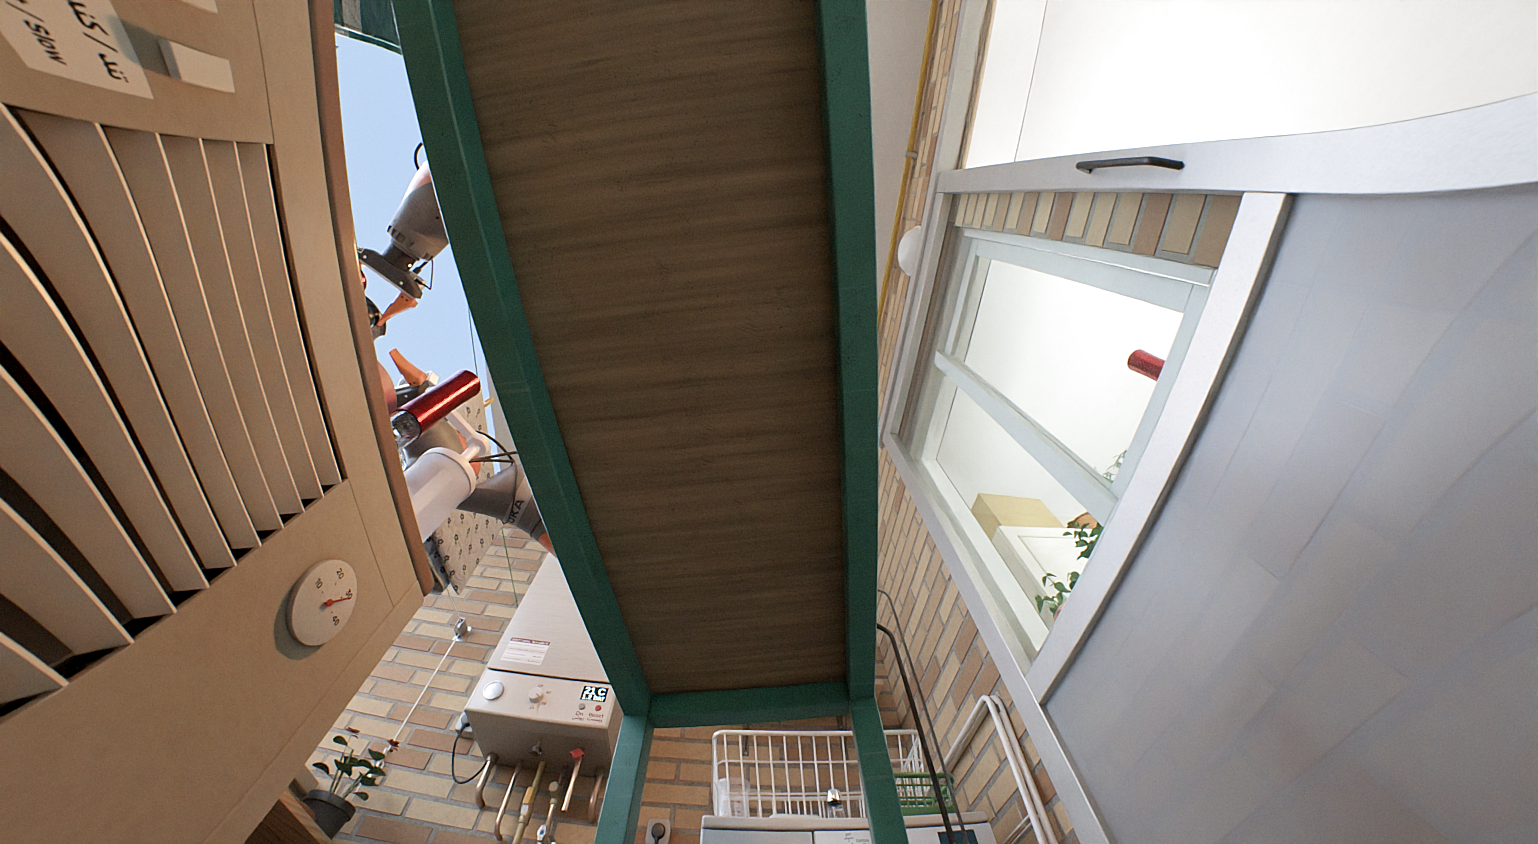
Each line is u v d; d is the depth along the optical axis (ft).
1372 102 6.126
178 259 0.825
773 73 1.186
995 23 4.327
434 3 0.994
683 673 2.124
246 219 0.956
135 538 0.980
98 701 0.718
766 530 1.785
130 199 0.712
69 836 0.713
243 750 0.975
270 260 1.065
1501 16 5.717
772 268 1.396
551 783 3.736
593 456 1.640
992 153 4.849
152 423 0.805
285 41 0.956
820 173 1.291
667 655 2.069
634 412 1.574
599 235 1.344
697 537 1.792
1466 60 5.913
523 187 1.282
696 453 1.643
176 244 0.813
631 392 1.545
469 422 3.915
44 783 0.679
